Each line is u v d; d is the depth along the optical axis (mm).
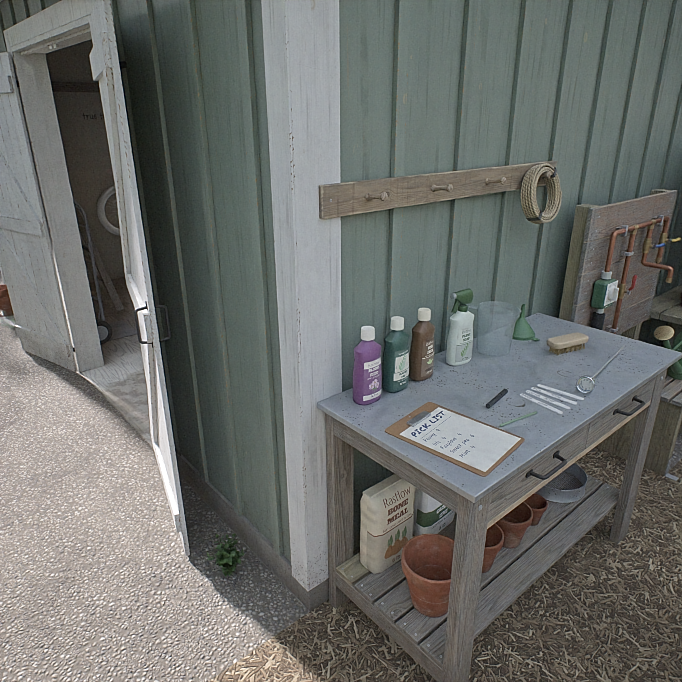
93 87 5393
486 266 2135
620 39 2297
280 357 1678
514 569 1923
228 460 2269
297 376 1629
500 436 1501
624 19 2272
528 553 1992
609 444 2915
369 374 1635
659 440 2705
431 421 1576
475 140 1875
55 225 3505
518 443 1471
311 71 1353
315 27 1326
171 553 2271
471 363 1950
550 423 1570
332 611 2001
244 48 1432
